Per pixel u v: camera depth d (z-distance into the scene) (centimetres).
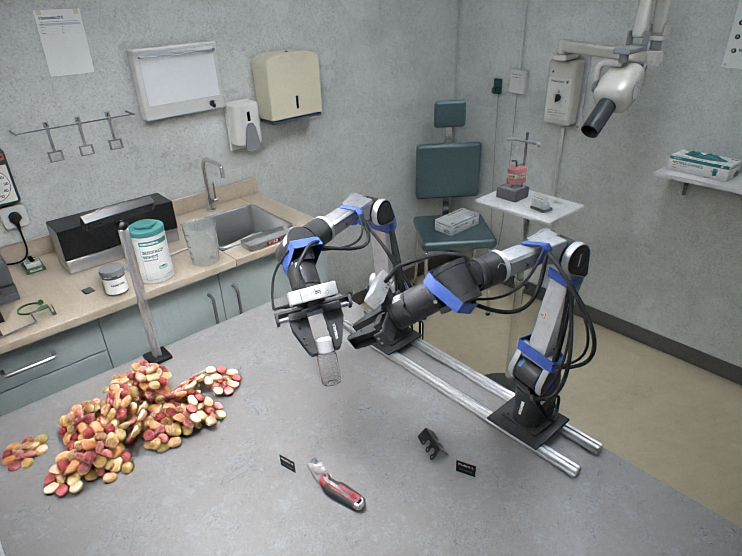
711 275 259.2
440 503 106.8
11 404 168.9
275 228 218.5
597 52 243.6
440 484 110.7
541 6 276.0
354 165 300.3
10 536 103.4
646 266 281.7
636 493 107.3
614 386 268.0
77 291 183.5
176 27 214.6
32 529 104.6
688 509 103.8
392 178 323.5
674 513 103.2
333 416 128.8
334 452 119.0
